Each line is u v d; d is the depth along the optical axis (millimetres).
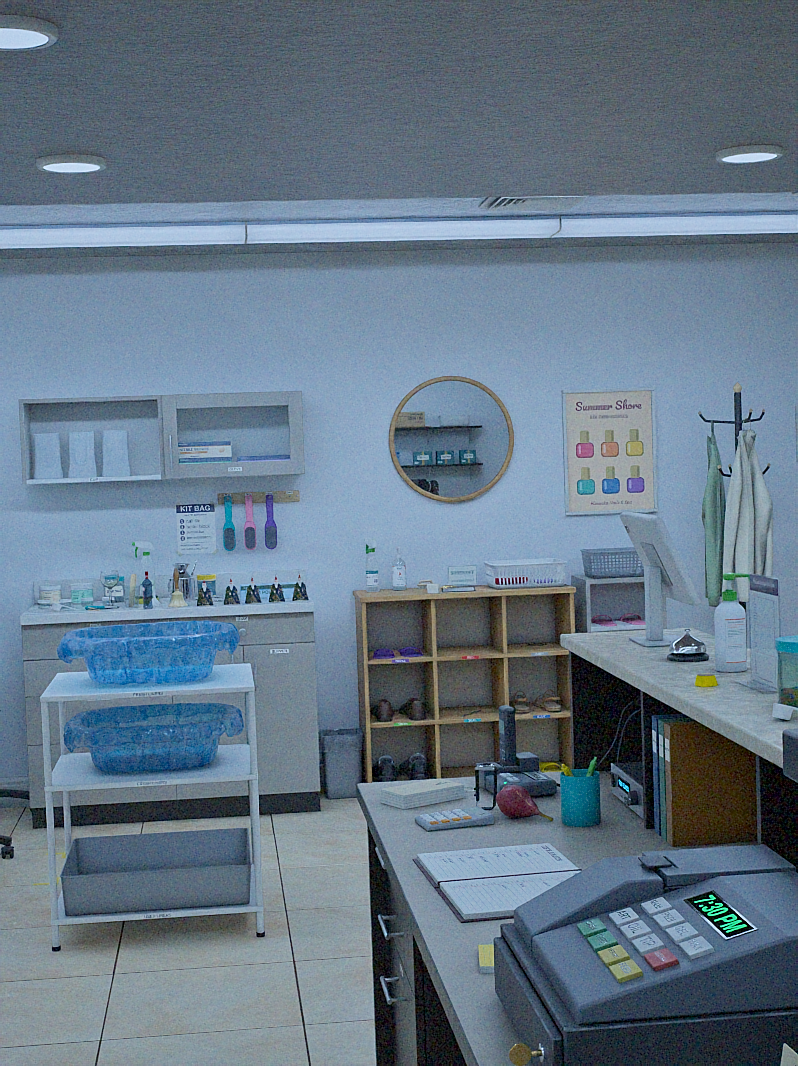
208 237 6036
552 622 7226
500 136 3723
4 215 5680
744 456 6874
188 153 3797
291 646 6599
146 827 6539
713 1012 1811
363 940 4931
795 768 1931
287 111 3368
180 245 6654
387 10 2619
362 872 5725
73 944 4993
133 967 4747
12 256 6820
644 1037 1795
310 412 7079
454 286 7125
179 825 6553
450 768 7173
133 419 6978
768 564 6904
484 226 6133
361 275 7074
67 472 6956
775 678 2758
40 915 5325
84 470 6964
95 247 6624
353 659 7156
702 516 7007
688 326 7258
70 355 6946
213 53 2860
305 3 2562
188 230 6003
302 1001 4403
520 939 2115
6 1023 4311
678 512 7296
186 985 4570
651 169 4250
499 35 2804
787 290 7303
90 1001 4463
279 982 4568
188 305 6993
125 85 3082
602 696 3672
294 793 6702
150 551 7028
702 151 4010
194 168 3999
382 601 7131
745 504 6885
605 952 1913
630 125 3647
